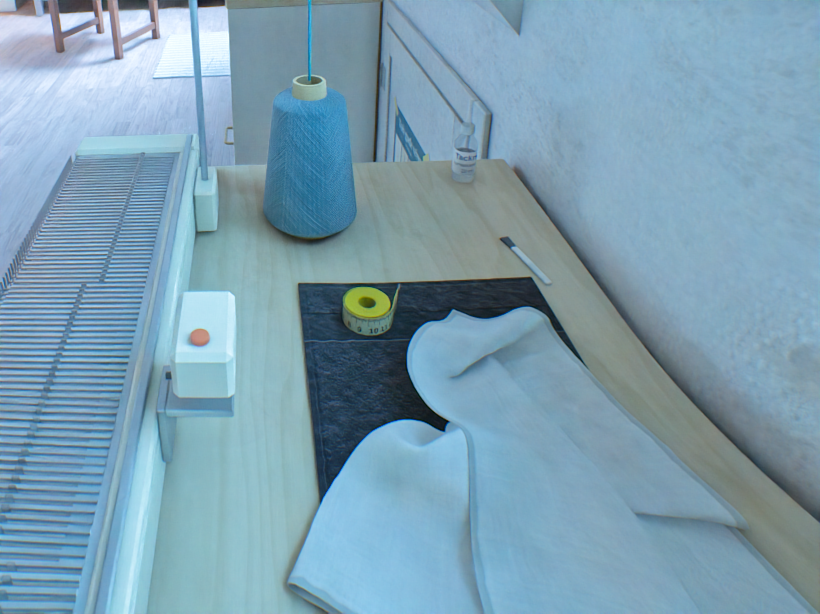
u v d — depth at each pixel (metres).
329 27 1.590
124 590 0.308
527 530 0.362
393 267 0.634
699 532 0.383
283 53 1.624
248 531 0.394
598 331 0.528
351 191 0.673
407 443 0.392
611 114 0.581
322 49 1.613
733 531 0.388
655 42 0.506
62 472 0.377
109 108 3.012
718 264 0.443
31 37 4.243
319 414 0.473
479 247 0.653
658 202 0.508
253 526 0.397
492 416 0.445
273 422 0.474
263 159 1.743
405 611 0.339
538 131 0.746
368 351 0.528
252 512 0.407
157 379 0.440
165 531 0.398
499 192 0.747
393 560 0.361
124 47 3.906
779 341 0.409
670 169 0.491
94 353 0.468
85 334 0.487
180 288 0.553
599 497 0.378
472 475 0.372
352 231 0.695
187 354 0.376
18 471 0.376
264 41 1.615
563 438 0.417
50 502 0.360
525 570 0.349
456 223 0.696
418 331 0.508
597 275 0.610
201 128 0.677
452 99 1.038
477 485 0.370
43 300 0.527
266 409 0.485
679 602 0.344
